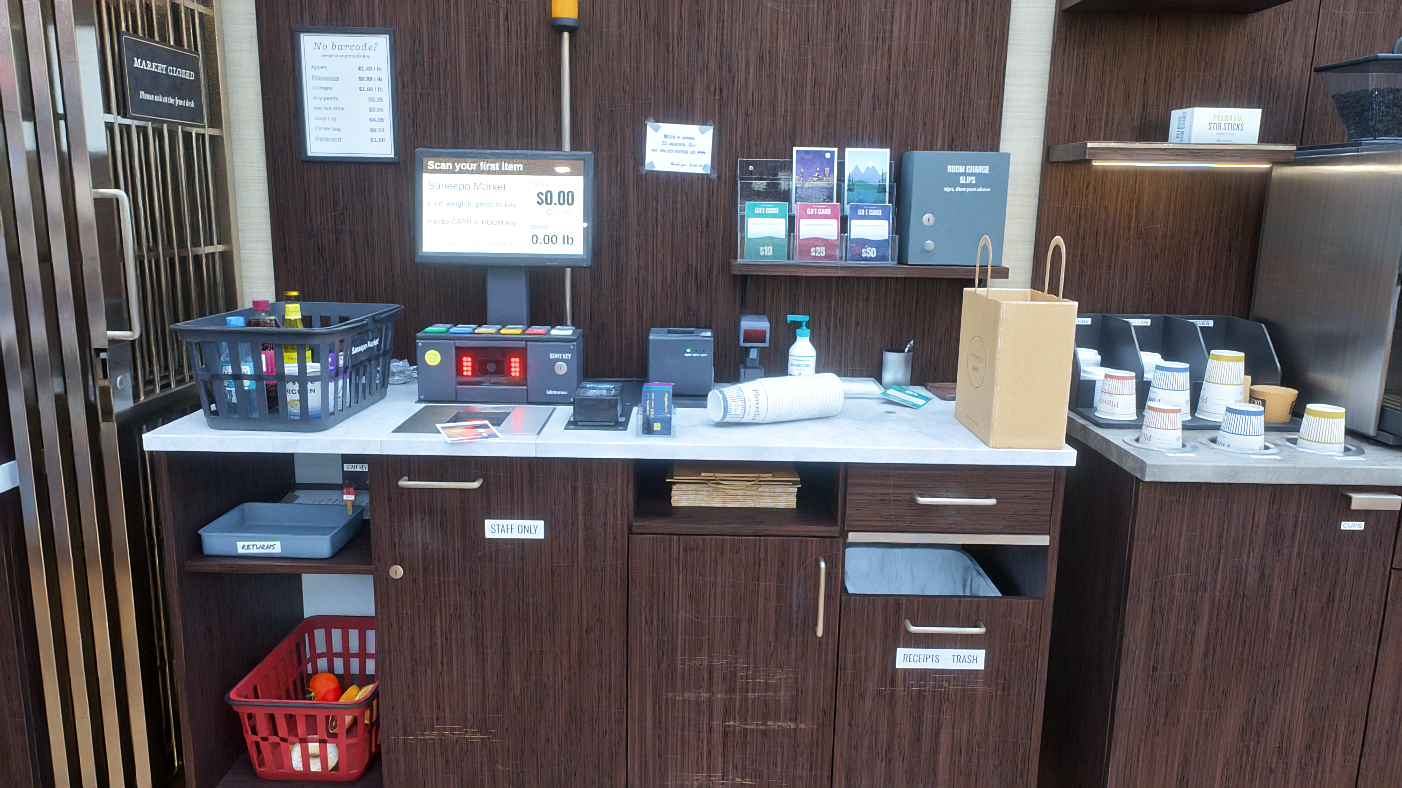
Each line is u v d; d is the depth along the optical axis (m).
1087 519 1.984
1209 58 2.225
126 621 1.923
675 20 2.218
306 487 2.399
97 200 1.778
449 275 2.333
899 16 2.215
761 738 1.948
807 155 2.255
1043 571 1.894
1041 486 1.844
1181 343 2.216
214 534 1.929
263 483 2.254
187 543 1.920
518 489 1.848
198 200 2.161
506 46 2.230
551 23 2.163
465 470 1.840
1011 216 2.316
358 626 2.402
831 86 2.246
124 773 1.993
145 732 1.970
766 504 1.966
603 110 2.257
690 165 2.279
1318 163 2.040
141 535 1.937
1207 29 2.212
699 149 2.272
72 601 1.915
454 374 2.086
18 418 1.843
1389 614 1.806
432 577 1.883
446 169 2.119
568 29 2.162
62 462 1.864
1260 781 1.873
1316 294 2.038
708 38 2.225
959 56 2.232
